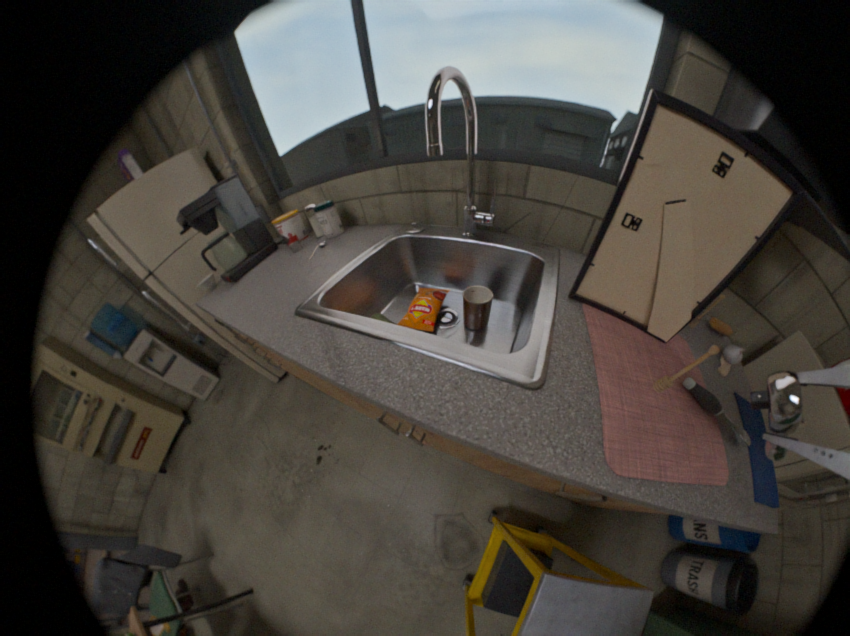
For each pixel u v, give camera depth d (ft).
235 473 3.152
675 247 0.489
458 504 3.046
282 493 3.043
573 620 0.667
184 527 2.223
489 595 1.631
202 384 3.956
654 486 0.528
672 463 0.553
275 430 3.715
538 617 0.708
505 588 1.661
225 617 1.426
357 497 3.096
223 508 2.708
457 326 1.689
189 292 1.687
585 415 0.689
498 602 1.581
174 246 1.136
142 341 1.858
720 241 0.340
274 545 2.516
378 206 1.681
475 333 1.642
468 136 0.796
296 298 1.185
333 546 2.644
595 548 2.486
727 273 0.397
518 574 1.733
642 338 0.882
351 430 3.721
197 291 1.819
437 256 1.684
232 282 1.707
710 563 1.229
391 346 0.882
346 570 2.454
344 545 2.669
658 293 0.679
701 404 0.641
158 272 1.058
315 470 3.311
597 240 0.695
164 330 2.733
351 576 2.408
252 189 1.555
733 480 0.453
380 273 1.616
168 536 1.929
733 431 0.531
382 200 1.605
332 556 2.554
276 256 1.842
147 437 2.267
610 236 0.656
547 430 0.670
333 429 3.733
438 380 0.784
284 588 2.123
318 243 1.794
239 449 3.450
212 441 3.511
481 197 1.340
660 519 2.507
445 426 0.692
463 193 1.355
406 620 2.078
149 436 2.335
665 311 0.711
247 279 1.620
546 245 1.416
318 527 2.789
